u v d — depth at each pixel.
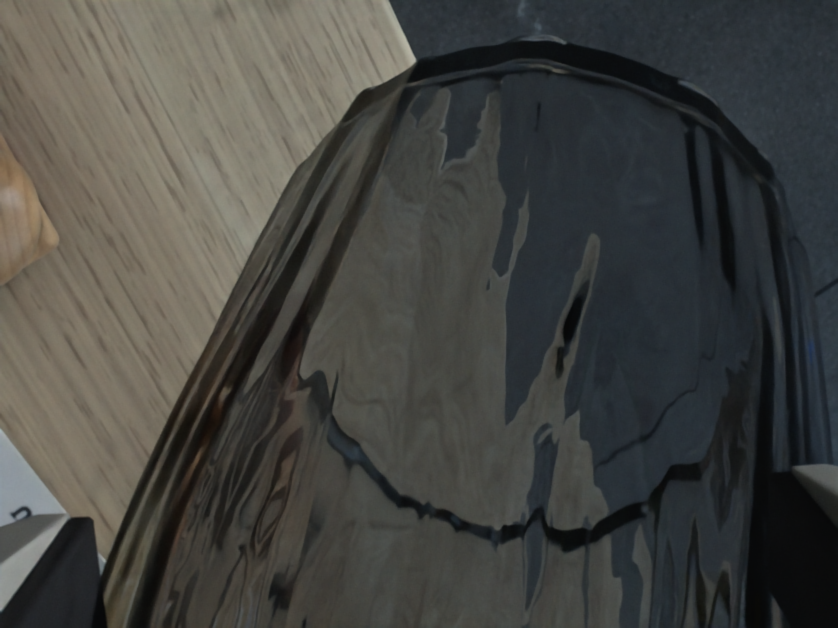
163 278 0.409
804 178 1.625
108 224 0.399
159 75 0.392
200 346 0.419
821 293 1.679
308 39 0.404
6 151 0.368
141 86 0.392
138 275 0.406
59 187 0.391
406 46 0.415
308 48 0.405
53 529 0.116
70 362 0.406
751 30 1.548
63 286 0.400
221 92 0.400
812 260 1.661
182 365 0.418
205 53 0.395
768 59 1.566
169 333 0.414
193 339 0.417
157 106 0.395
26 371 0.403
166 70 0.393
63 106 0.386
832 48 1.591
